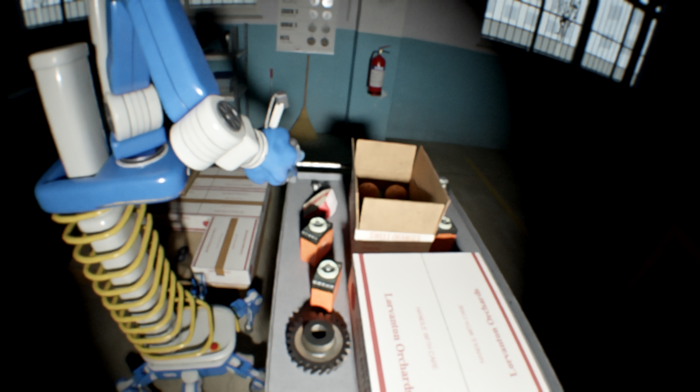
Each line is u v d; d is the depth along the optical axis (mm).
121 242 676
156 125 593
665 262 1199
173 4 323
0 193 1599
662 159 3943
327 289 592
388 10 2589
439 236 775
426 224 701
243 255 1472
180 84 308
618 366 1284
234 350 1071
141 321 832
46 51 398
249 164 412
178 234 1692
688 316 1007
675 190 2812
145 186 558
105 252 653
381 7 2569
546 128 3639
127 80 493
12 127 2754
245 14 2789
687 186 2633
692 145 2588
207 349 968
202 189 1896
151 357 896
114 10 367
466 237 896
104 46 562
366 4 2544
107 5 372
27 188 1794
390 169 958
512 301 676
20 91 1828
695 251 1013
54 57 397
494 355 438
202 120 304
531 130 3591
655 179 3157
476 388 389
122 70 465
